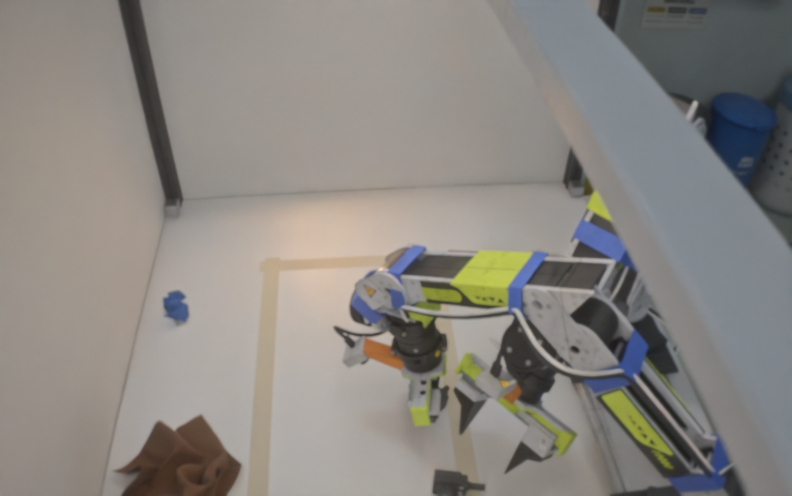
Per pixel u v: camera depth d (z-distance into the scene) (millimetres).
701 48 2547
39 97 734
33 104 718
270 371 1027
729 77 2658
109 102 987
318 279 1184
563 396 999
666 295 148
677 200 162
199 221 1302
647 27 2454
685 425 720
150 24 1091
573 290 635
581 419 967
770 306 134
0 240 634
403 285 787
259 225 1295
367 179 1372
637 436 686
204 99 1205
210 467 850
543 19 250
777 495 107
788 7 2452
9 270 651
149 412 961
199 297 1145
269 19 1113
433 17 1141
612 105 198
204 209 1332
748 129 2459
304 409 975
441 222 1311
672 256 146
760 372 120
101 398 895
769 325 130
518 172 1398
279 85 1203
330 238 1269
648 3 2383
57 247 777
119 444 917
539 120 1312
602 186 183
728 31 2504
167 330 1085
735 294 137
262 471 895
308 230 1286
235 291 1158
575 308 643
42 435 699
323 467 903
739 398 119
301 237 1270
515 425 960
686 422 708
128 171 1077
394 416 969
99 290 917
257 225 1295
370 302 839
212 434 921
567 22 248
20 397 656
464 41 1179
